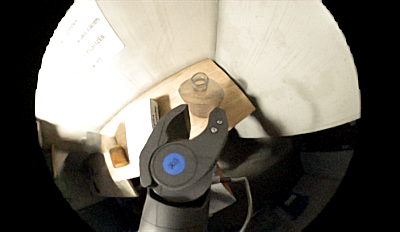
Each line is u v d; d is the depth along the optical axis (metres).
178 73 0.370
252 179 0.798
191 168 0.053
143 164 0.052
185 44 0.271
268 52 0.157
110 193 0.235
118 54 0.157
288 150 0.838
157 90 0.348
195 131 0.278
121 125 0.305
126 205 0.408
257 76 0.248
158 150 0.065
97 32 0.059
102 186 0.246
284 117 0.203
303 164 0.556
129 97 0.320
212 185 0.251
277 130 0.255
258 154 0.926
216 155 0.060
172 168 0.052
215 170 0.924
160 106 0.320
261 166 0.850
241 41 0.214
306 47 0.053
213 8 0.167
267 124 0.306
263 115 0.312
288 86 0.151
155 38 0.193
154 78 0.331
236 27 0.187
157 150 0.065
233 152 0.987
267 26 0.106
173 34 0.213
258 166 0.860
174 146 0.069
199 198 0.066
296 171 0.622
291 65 0.114
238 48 0.247
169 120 0.097
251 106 0.290
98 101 0.205
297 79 0.115
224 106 0.300
